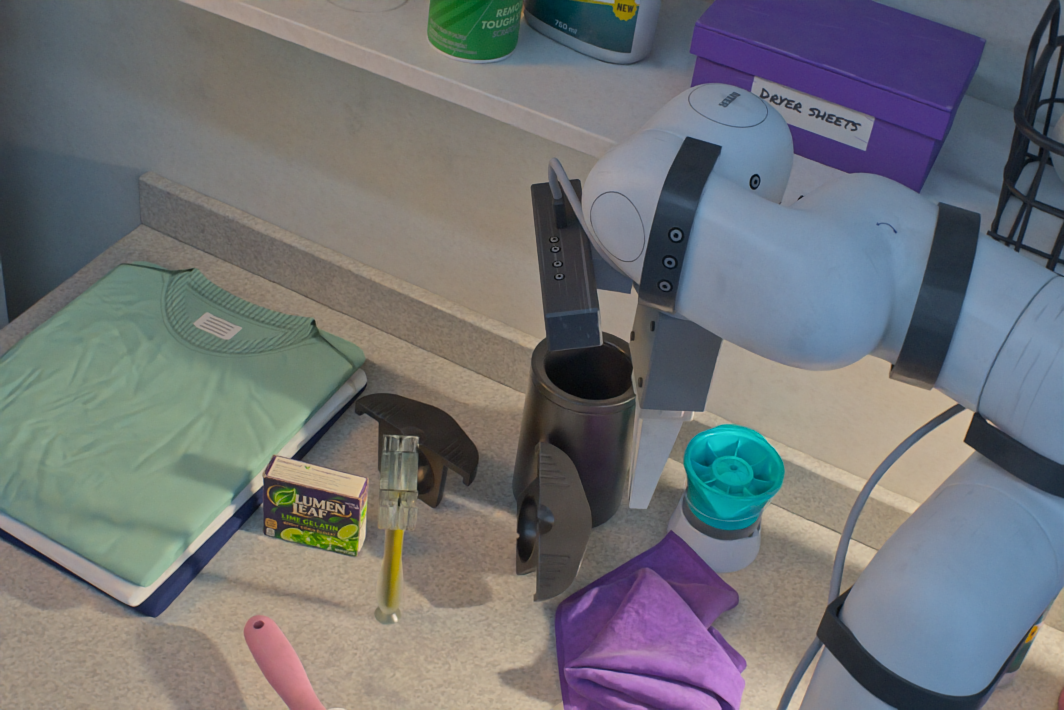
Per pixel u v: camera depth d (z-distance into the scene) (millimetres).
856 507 760
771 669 1254
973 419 726
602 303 1401
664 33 1130
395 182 1443
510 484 1387
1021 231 938
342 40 1067
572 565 1251
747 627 1287
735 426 1345
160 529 1233
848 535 751
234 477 1290
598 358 1335
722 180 740
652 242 739
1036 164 1051
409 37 1079
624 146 769
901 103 957
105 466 1280
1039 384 687
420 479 1368
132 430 1317
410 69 1051
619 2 1048
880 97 962
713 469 1309
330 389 1390
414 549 1312
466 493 1371
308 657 1209
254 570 1272
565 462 1279
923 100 950
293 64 1424
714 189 733
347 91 1410
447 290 1486
